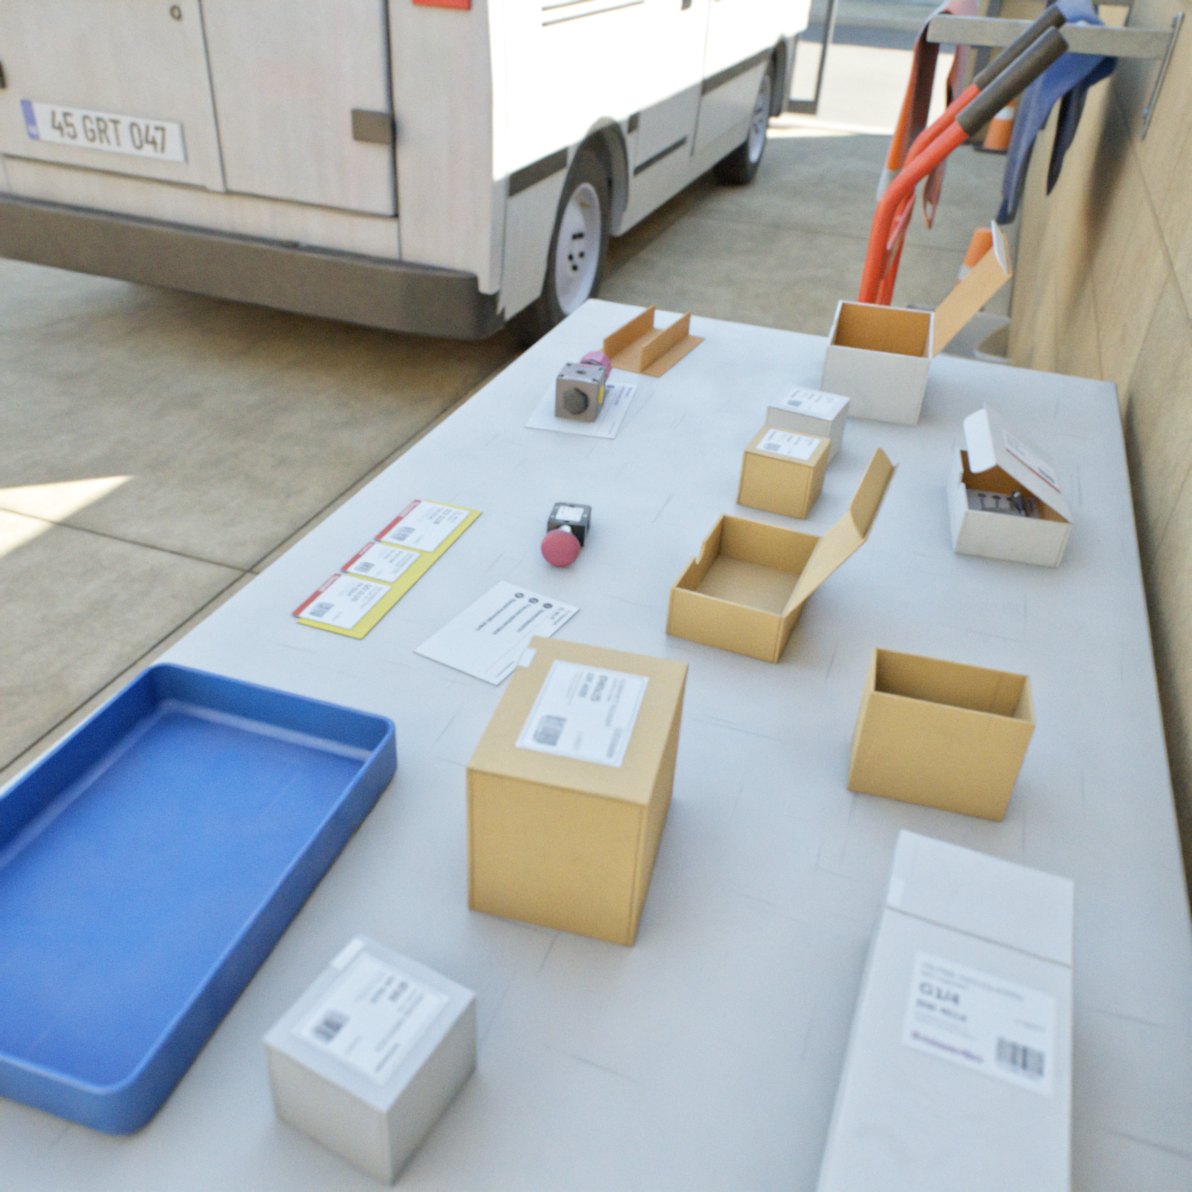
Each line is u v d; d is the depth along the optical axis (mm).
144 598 2306
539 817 496
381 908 541
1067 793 638
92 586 2334
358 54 2627
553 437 1012
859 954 532
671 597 735
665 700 538
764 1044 488
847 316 1183
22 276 3991
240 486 2743
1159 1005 518
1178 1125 468
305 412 3137
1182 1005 519
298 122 2766
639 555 840
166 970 501
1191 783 669
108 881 542
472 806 504
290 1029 427
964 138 1295
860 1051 403
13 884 538
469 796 500
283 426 3050
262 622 740
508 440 1002
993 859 487
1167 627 809
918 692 634
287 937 524
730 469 974
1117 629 787
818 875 574
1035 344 2648
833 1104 466
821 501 931
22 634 2179
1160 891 578
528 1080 468
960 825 611
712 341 1251
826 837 597
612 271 4443
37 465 2779
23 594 2296
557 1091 464
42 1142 437
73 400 3120
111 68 2869
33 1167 429
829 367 1068
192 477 2769
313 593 770
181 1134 442
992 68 1539
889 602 802
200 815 582
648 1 3494
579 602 781
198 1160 433
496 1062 474
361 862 565
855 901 560
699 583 803
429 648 723
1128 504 954
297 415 3117
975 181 6204
